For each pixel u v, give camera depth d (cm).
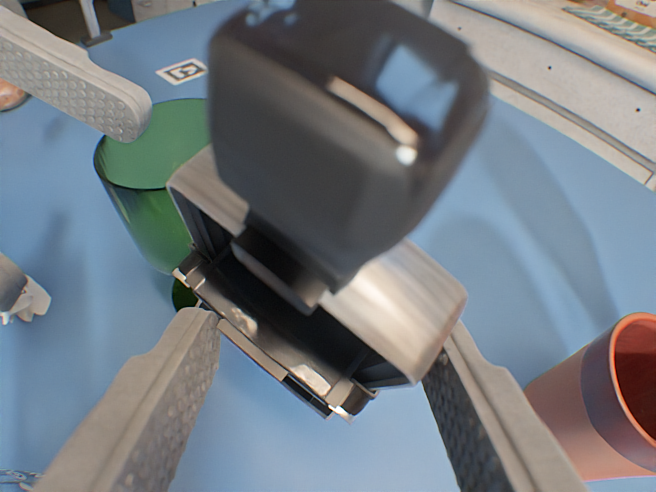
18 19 9.3
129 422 5.8
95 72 10.2
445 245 31.4
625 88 41.6
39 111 43.4
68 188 33.1
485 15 51.6
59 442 18.3
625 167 48.1
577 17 47.9
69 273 26.6
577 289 29.1
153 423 6.1
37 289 23.9
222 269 10.8
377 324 6.4
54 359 21.8
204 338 9.4
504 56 53.4
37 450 17.7
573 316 27.2
